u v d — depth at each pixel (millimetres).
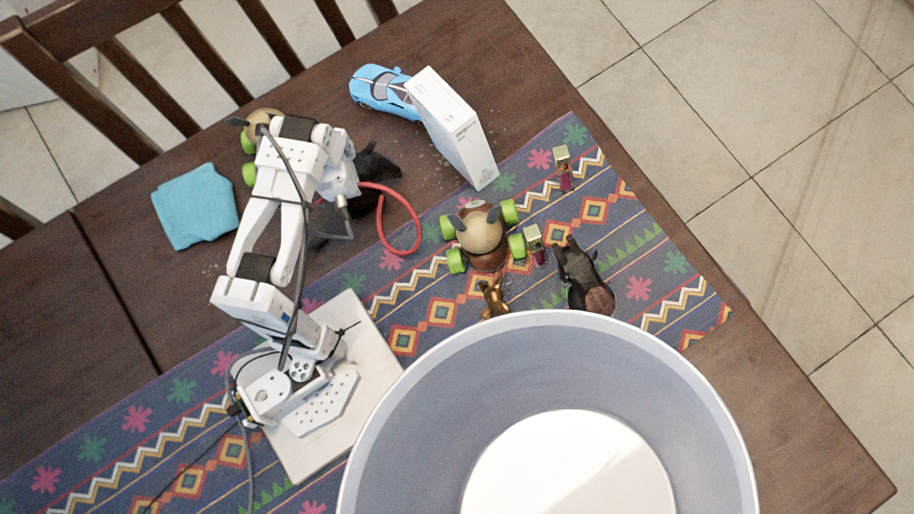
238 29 2054
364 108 1139
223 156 1118
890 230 1863
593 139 1119
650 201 1089
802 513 961
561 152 998
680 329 1030
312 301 1048
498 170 1103
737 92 1981
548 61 1159
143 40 2047
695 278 1053
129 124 1178
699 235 1865
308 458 972
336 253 1071
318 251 1072
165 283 1061
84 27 1034
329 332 923
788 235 1862
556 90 1144
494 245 1003
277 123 825
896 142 1934
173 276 1064
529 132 1124
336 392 984
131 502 973
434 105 967
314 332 883
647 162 1924
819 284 1825
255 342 1031
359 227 1082
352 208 1069
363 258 1065
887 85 1982
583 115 1132
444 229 1047
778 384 1010
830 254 1847
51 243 1080
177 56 2031
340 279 1057
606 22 2048
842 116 1957
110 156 1945
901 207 1881
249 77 2009
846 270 1834
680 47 2023
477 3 1192
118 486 978
